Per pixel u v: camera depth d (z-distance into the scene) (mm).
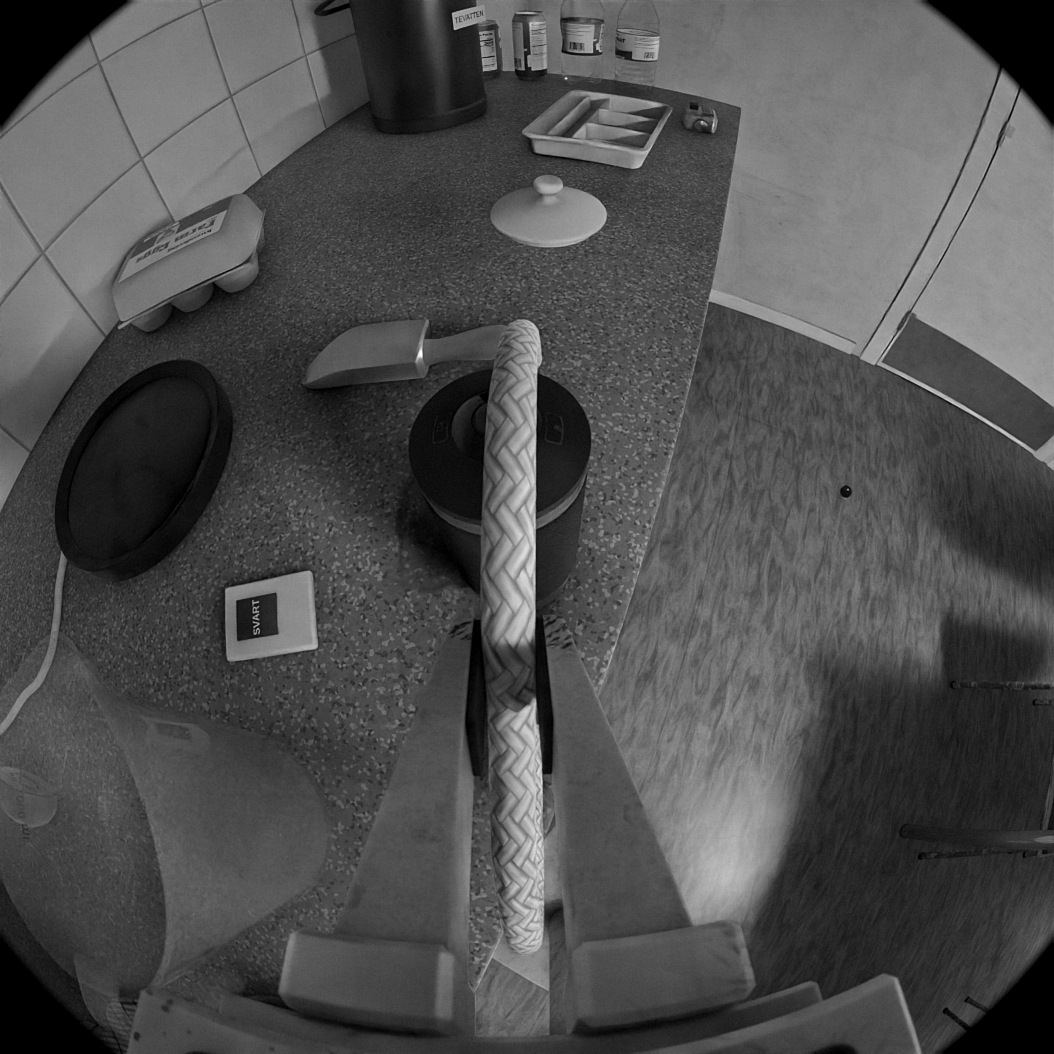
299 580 267
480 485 152
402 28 355
